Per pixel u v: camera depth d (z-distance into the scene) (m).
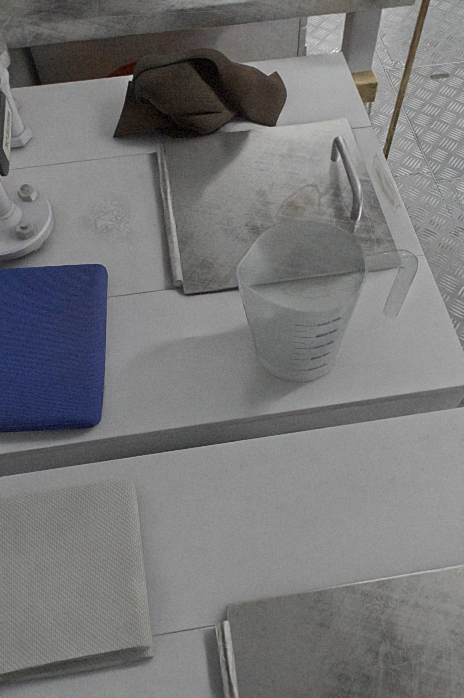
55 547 0.470
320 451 0.529
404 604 0.457
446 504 0.503
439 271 1.725
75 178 0.710
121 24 0.803
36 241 0.631
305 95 0.780
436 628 0.448
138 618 0.442
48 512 0.484
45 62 1.335
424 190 1.891
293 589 0.471
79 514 0.483
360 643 0.444
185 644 0.452
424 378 0.564
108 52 1.338
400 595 0.460
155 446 0.571
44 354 0.561
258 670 0.436
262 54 1.398
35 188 0.702
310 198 0.676
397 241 0.650
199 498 0.509
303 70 0.807
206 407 0.553
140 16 0.798
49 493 0.493
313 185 0.686
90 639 0.436
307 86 0.789
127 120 0.741
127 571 0.459
